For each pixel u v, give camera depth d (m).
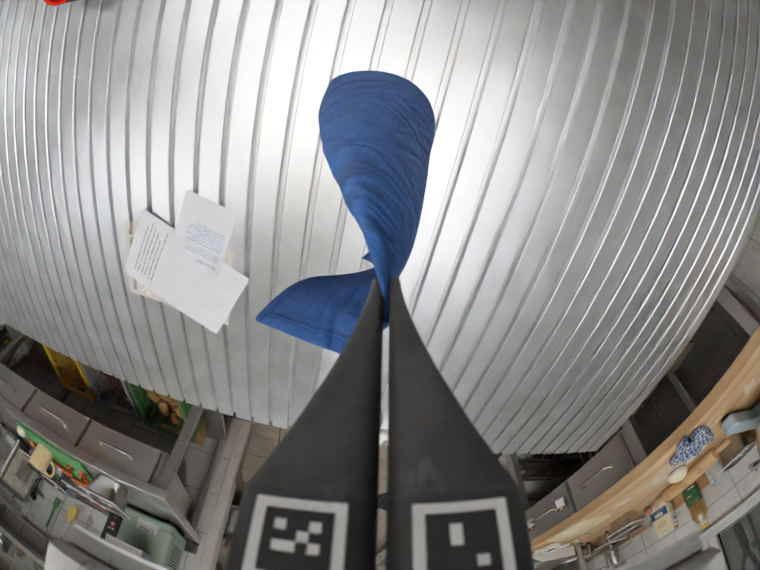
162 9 0.301
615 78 0.336
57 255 0.492
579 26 0.306
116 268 0.505
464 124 0.389
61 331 0.603
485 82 0.360
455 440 0.062
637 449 0.809
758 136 0.323
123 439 0.982
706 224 0.430
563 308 0.527
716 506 0.710
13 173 0.393
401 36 0.335
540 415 0.679
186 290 0.522
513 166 0.413
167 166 0.415
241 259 0.492
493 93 0.366
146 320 0.565
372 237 0.127
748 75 0.270
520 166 0.423
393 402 0.074
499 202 0.439
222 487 1.544
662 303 0.520
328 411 0.070
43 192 0.421
